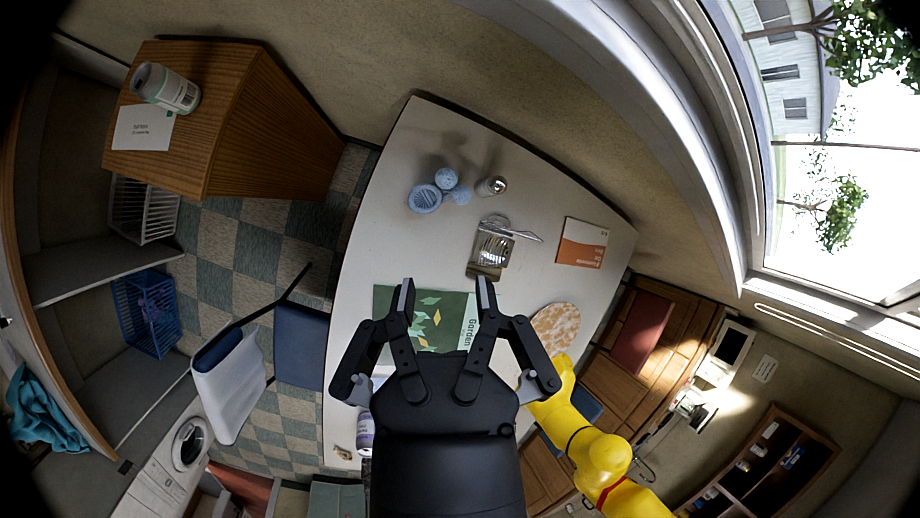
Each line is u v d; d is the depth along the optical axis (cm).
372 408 9.8
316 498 112.7
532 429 208.3
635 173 35.7
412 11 14.4
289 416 114.5
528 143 44.5
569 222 49.3
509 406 10.3
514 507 5.6
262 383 50.8
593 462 29.8
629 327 85.1
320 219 93.2
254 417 104.2
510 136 44.2
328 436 47.0
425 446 6.7
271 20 12.2
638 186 39.9
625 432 122.6
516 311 52.6
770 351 76.4
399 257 40.4
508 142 40.0
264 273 89.0
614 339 167.8
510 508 5.5
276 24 13.3
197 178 19.4
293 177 54.5
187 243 64.8
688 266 72.8
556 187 46.3
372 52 23.3
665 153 23.6
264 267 88.3
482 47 19.5
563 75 20.3
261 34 14.6
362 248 37.7
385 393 10.4
